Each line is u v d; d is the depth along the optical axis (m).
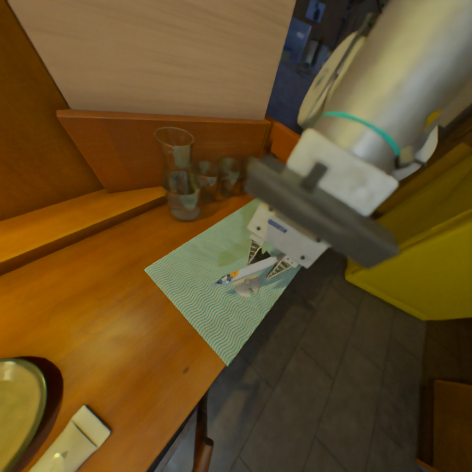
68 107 0.266
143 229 0.389
